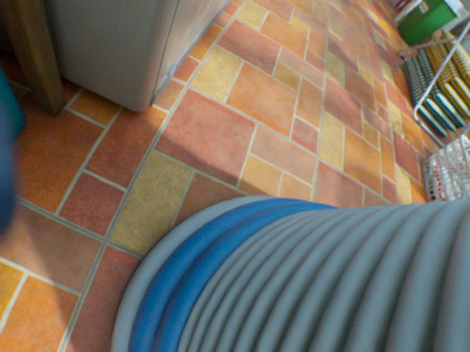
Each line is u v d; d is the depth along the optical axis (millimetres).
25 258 355
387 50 1589
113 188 475
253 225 318
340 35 1253
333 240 205
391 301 121
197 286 259
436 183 1021
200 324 216
